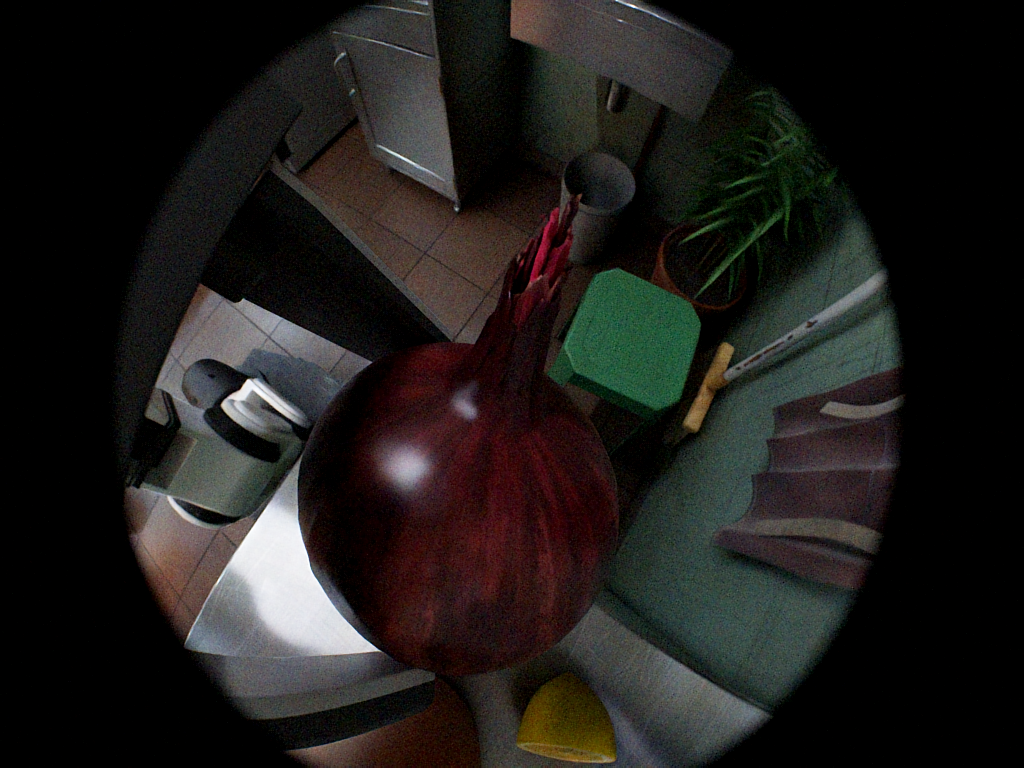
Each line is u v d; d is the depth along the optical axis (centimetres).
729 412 82.7
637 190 125.2
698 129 94.0
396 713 5.6
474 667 5.9
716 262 107.1
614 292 80.5
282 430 60.5
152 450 43.5
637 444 117.2
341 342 9.2
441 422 5.9
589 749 16.7
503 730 21.5
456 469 5.5
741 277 106.2
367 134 124.1
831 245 71.4
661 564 72.6
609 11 52.6
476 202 140.3
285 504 24.9
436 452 5.6
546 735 17.4
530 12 60.8
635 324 78.6
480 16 80.5
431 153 114.7
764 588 42.6
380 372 7.0
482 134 116.2
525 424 6.3
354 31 83.0
